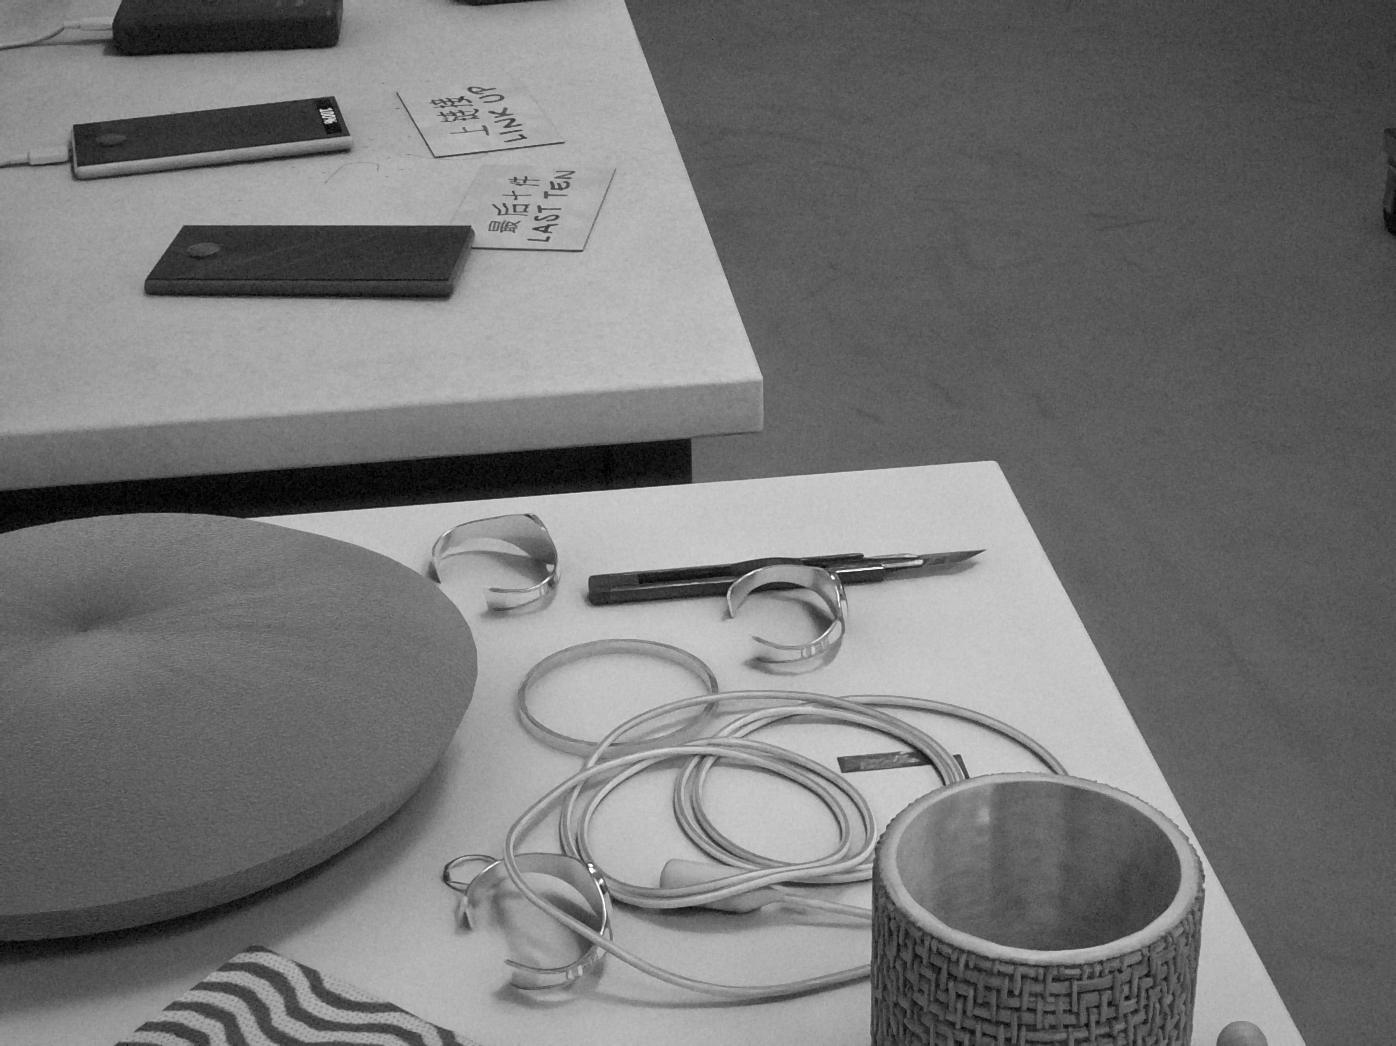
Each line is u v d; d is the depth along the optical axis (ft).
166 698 2.718
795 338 9.722
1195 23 13.285
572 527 3.442
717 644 3.157
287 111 4.637
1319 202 10.920
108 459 3.562
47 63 5.033
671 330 3.793
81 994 2.561
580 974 2.533
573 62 4.978
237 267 3.969
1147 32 13.159
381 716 2.747
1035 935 2.358
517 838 2.791
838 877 2.696
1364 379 9.297
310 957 2.609
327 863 2.756
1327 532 8.248
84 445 3.547
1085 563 8.091
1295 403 9.125
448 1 5.372
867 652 3.134
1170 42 12.998
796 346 9.654
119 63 5.024
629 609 3.240
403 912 2.674
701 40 13.172
